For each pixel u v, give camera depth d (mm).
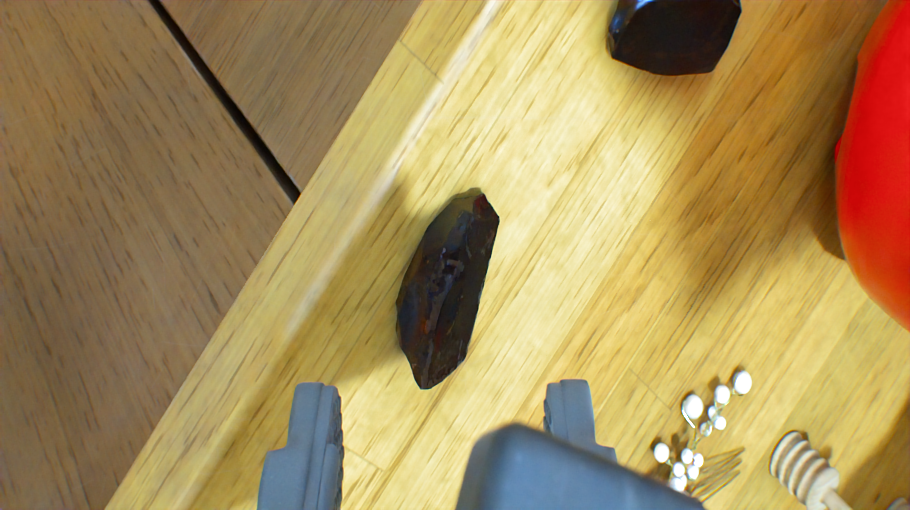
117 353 394
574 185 349
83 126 468
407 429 352
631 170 362
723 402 436
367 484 351
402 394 344
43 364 422
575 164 345
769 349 456
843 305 476
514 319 359
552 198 346
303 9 396
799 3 375
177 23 450
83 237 436
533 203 342
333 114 364
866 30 403
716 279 414
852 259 401
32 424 412
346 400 331
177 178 409
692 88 362
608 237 369
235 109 428
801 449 488
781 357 464
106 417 384
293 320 309
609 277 378
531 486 102
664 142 365
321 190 320
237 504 323
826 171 426
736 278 421
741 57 370
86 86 479
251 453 318
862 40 404
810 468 480
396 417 346
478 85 310
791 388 480
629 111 349
